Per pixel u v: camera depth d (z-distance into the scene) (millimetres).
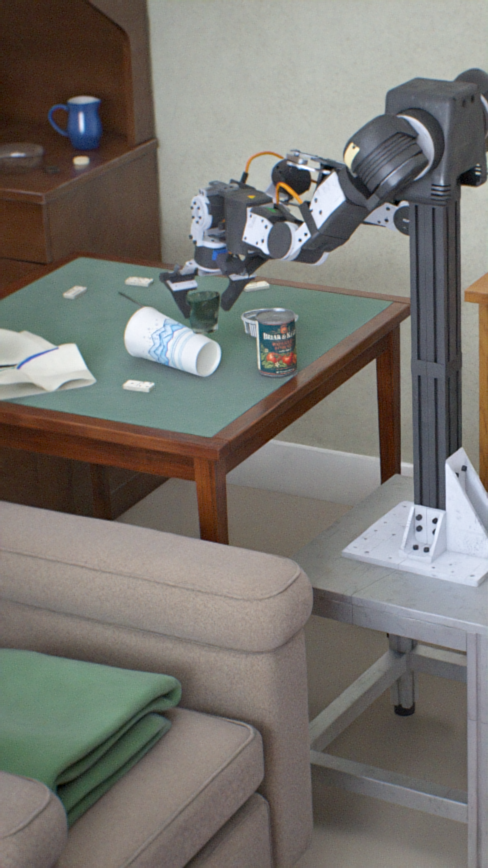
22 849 2562
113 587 3183
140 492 4860
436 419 3454
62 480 4575
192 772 3008
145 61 4592
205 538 3489
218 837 3096
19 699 3016
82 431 3474
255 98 4557
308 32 4446
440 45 4334
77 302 4004
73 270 4173
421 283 3362
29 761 2830
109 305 3987
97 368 3695
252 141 4600
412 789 3507
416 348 3412
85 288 4052
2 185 4352
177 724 3114
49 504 4615
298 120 4534
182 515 4796
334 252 4621
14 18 4693
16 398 3574
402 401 4694
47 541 3250
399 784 3521
